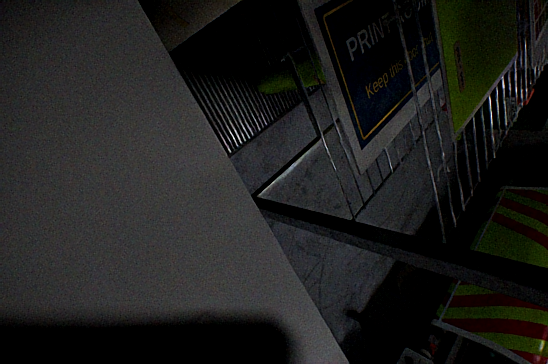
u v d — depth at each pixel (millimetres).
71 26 155
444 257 360
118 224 181
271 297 270
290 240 1533
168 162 197
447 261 354
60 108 156
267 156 1376
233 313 245
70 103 159
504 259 325
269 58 1160
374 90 493
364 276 2024
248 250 247
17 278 153
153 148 189
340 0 417
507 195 2219
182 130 200
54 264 162
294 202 1520
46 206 157
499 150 2970
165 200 198
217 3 477
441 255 364
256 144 1329
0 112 141
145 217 191
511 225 1991
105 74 168
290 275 282
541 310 1543
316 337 319
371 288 2103
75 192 165
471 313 1655
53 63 152
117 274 184
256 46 1110
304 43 393
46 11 148
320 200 1644
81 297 173
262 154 1357
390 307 2323
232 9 1001
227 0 466
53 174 158
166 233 201
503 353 1440
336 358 348
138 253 191
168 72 190
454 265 347
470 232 2400
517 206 2093
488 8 390
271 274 267
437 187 2618
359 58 459
